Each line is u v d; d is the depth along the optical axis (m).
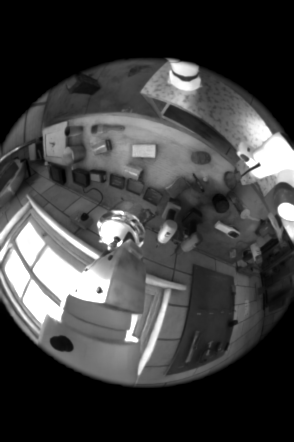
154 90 0.175
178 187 0.428
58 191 0.624
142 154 0.365
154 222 0.672
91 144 0.386
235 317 0.330
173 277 0.521
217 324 0.300
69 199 0.620
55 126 0.230
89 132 0.330
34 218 0.470
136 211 0.162
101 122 0.286
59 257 0.446
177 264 0.586
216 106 0.150
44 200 0.509
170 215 0.454
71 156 0.415
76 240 0.424
